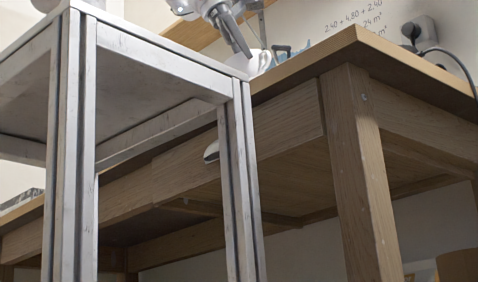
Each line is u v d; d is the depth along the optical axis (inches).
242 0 54.27
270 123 40.07
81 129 27.06
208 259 76.38
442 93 41.78
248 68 51.47
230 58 51.79
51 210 25.58
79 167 26.46
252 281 32.09
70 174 25.67
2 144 41.94
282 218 58.97
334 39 35.40
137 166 52.20
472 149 45.79
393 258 33.00
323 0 69.93
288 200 53.56
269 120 40.20
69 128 26.36
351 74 36.24
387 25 62.23
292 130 38.40
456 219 52.45
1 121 40.42
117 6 106.07
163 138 41.15
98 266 80.94
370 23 63.95
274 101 40.19
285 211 57.27
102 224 56.36
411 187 52.34
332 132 36.16
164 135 40.64
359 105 35.72
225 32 54.10
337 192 34.99
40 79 32.04
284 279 66.08
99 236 76.80
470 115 45.96
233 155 34.80
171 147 48.36
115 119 41.30
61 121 26.59
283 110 39.38
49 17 29.74
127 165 51.79
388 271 32.28
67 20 28.31
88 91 27.77
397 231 56.62
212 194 50.20
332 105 36.58
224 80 35.75
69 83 27.10
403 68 37.81
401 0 61.50
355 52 35.47
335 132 35.99
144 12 101.24
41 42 29.94
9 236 71.24
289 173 46.10
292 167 44.75
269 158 39.84
